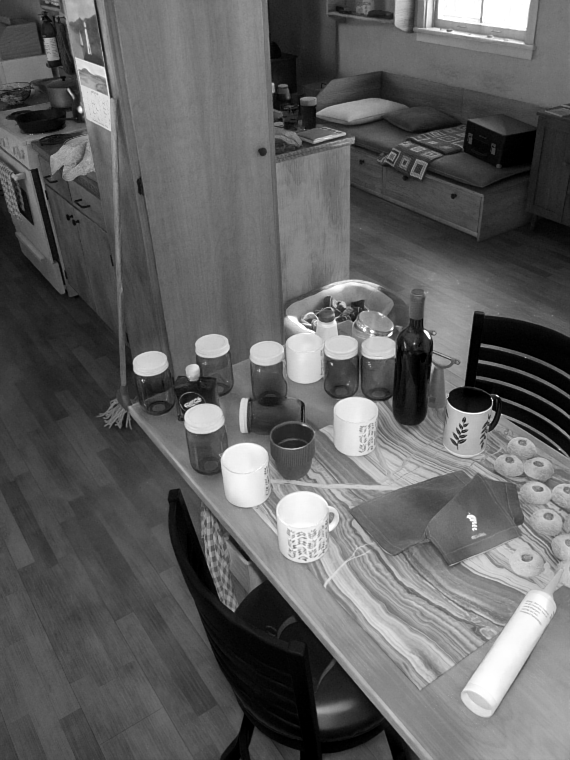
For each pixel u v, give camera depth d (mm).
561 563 1133
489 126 4343
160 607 2219
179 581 2301
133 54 2224
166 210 2548
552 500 1274
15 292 4100
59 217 3524
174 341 2839
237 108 2520
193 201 2594
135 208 2514
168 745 1848
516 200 4417
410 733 934
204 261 2743
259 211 2782
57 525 2533
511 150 4294
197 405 1347
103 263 3153
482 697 923
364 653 1037
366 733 1298
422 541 1176
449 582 1134
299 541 1147
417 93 5355
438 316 3650
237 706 1932
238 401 1573
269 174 2728
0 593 2288
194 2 2256
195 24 2291
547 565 1153
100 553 2415
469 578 1139
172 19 2241
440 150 4575
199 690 1976
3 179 3745
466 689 940
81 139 3378
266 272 2944
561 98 4386
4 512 2599
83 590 2286
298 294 3692
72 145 3252
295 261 3577
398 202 4955
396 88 5523
